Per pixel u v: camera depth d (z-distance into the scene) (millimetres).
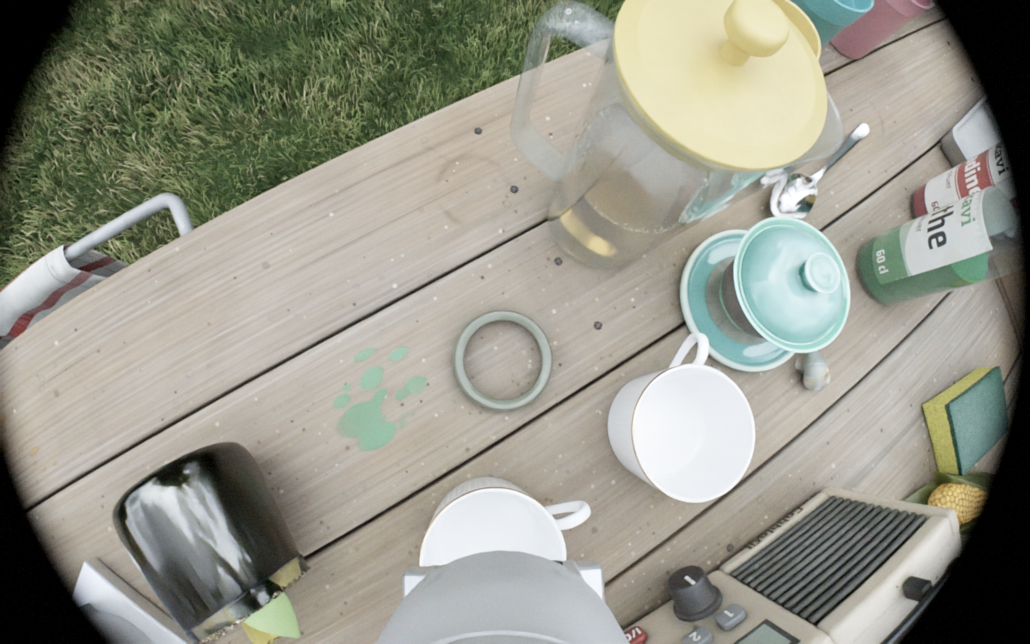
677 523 330
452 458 324
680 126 178
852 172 417
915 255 328
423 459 321
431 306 345
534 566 119
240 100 1181
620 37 186
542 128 387
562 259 364
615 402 334
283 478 308
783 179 391
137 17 1174
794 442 354
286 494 306
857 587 231
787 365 366
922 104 453
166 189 1085
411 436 324
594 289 362
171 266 329
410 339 338
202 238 336
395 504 329
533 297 355
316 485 310
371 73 1240
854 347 377
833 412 362
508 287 354
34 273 317
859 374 372
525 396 324
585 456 334
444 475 333
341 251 346
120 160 1112
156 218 1072
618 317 359
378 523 309
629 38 185
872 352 378
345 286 341
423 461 321
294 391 321
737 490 341
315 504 307
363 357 330
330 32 1253
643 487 333
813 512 318
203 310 326
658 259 373
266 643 250
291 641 285
